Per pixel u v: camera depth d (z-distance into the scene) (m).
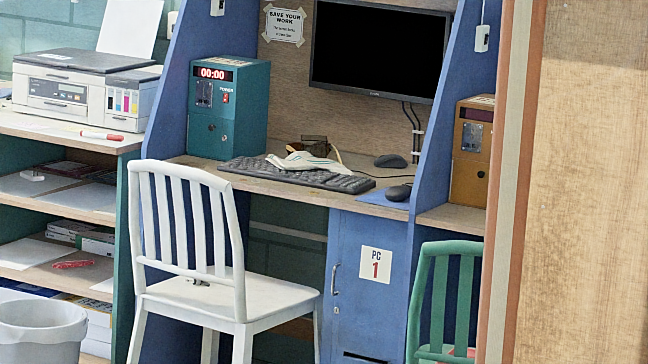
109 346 4.846
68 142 4.616
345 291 4.321
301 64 4.901
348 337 4.341
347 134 4.866
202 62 4.613
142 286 4.358
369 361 4.330
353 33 4.698
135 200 4.257
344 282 4.318
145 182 4.213
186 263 4.219
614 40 1.788
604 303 1.846
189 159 4.632
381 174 4.603
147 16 5.093
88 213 4.709
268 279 4.577
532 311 1.891
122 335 4.727
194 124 4.655
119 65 4.826
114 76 4.726
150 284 4.646
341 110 4.862
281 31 4.912
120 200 4.605
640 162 1.797
